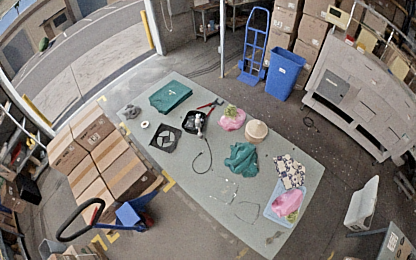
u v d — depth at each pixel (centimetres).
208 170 102.0
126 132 220.0
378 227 105.7
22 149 139.4
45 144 202.6
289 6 172.5
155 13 245.7
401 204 105.9
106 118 154.1
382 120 115.1
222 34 204.8
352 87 132.4
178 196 168.1
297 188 90.2
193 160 106.3
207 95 139.3
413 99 65.5
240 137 114.3
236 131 117.3
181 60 315.3
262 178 96.6
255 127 101.9
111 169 143.0
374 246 91.4
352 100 141.4
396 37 164.8
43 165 180.7
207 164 104.3
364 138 158.6
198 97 138.5
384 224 103.5
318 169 95.7
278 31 219.3
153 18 254.1
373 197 92.3
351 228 118.0
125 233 142.5
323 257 110.5
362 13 120.5
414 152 85.5
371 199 94.1
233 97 246.4
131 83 284.9
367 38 96.1
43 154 187.8
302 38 181.8
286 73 196.2
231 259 127.1
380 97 105.0
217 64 299.2
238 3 322.5
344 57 119.3
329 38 119.5
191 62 308.2
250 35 378.3
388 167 151.5
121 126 226.9
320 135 199.9
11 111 113.1
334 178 162.7
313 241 125.1
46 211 142.7
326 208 143.8
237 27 413.6
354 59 110.4
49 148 124.9
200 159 106.5
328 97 159.0
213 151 109.3
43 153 189.3
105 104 258.4
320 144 192.0
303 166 94.3
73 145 132.3
